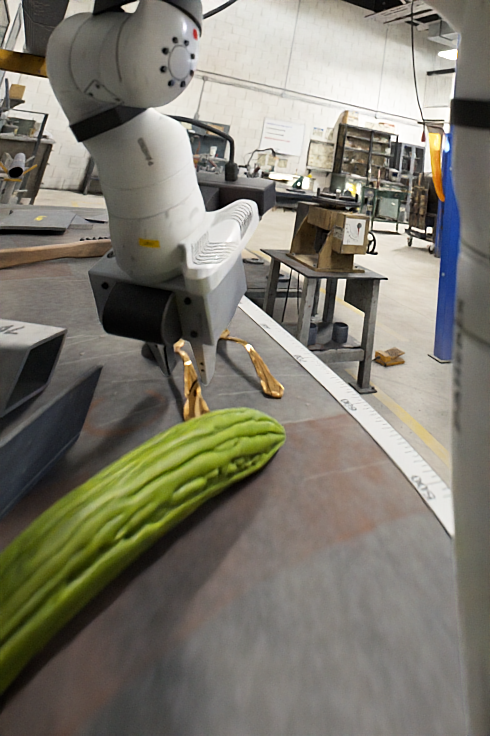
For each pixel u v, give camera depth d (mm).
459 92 233
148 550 317
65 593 280
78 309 624
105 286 412
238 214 414
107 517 289
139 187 364
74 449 383
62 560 278
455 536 205
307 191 3949
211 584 304
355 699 281
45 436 353
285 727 270
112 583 304
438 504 376
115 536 292
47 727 269
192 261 371
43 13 764
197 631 288
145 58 326
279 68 11382
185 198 390
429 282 5484
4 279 719
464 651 200
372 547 335
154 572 308
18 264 773
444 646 307
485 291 201
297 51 11696
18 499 348
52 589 276
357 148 11918
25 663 281
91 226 1122
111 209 377
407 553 339
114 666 280
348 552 329
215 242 384
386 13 12471
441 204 7518
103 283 413
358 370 2632
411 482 389
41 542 278
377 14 12622
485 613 186
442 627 313
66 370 479
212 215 417
